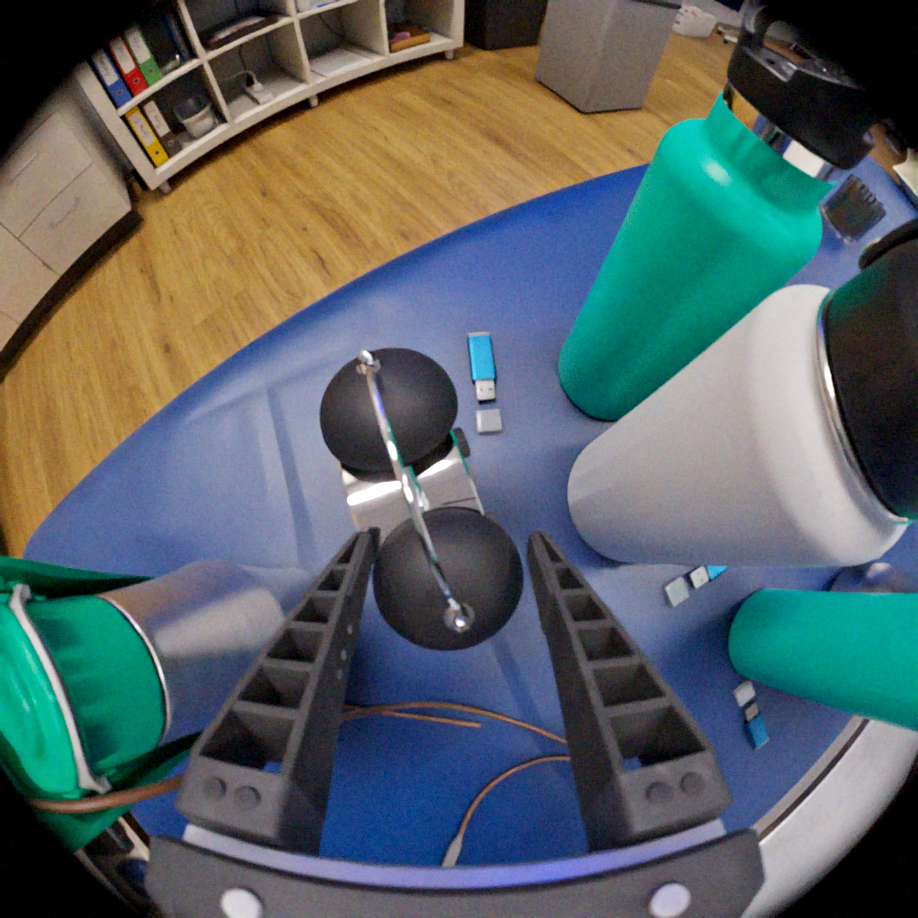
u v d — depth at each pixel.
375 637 0.256
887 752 0.254
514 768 0.236
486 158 1.175
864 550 0.075
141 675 0.079
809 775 0.286
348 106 1.247
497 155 1.180
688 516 0.134
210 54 0.736
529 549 0.135
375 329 0.299
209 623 0.121
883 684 0.105
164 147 1.069
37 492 0.922
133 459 0.278
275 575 0.198
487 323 0.301
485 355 0.287
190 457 0.278
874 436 0.059
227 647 0.122
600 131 1.238
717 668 0.253
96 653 0.068
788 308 0.086
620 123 1.260
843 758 0.262
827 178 0.072
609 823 0.051
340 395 0.139
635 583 0.265
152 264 1.086
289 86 1.126
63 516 0.267
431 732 0.244
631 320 0.177
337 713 0.085
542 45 1.104
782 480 0.084
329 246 1.088
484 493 0.275
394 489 0.151
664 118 1.295
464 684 0.251
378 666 0.252
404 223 1.106
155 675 0.085
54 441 0.958
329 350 0.296
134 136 0.874
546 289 0.308
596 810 0.058
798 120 0.058
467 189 1.140
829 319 0.071
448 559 0.125
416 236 1.096
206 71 0.790
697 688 0.250
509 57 1.363
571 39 0.973
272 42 1.015
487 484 0.276
